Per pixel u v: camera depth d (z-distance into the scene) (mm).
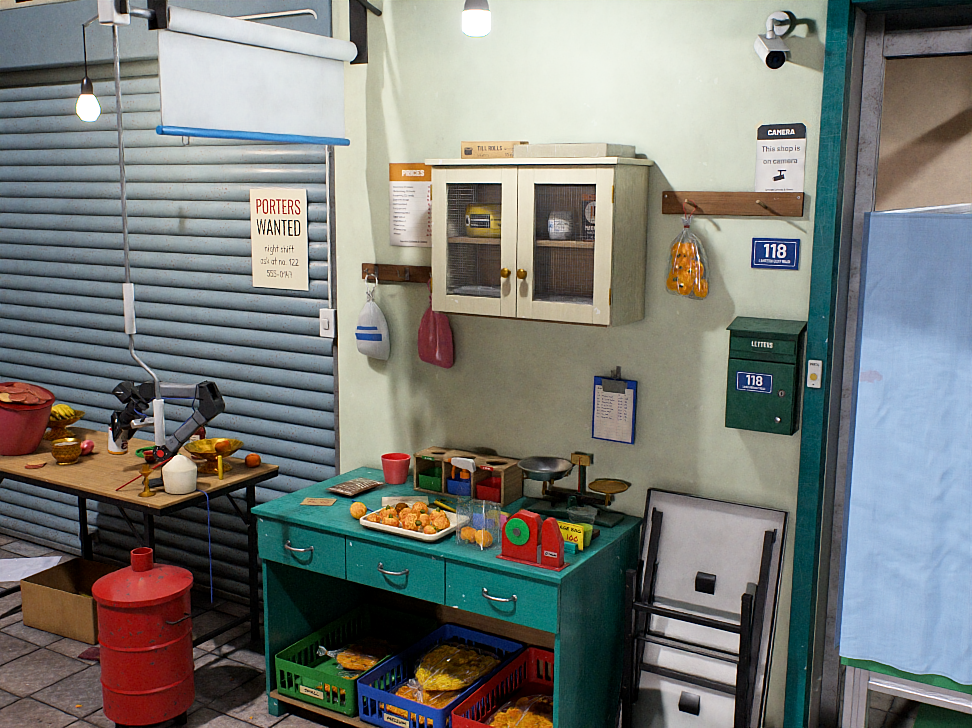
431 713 3147
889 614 2083
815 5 2832
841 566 2146
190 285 4372
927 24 2858
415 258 3654
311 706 3423
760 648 3044
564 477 3463
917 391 1990
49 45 4486
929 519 2007
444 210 3237
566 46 3236
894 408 2023
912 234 1959
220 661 3931
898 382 2011
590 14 3179
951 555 2012
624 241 3031
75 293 4780
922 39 2857
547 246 3099
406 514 3142
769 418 2965
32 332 4986
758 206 2976
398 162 3634
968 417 1958
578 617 2969
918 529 2020
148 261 4482
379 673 3413
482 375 3576
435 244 3273
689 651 3027
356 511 3274
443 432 3699
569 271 3329
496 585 2936
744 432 3111
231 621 4009
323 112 3488
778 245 2972
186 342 4439
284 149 3992
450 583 3021
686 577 3186
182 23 2857
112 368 4713
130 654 3277
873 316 2011
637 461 3312
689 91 3050
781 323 2973
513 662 3461
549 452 3479
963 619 2004
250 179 4108
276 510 3372
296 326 4087
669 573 3215
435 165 3253
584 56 3209
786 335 2917
